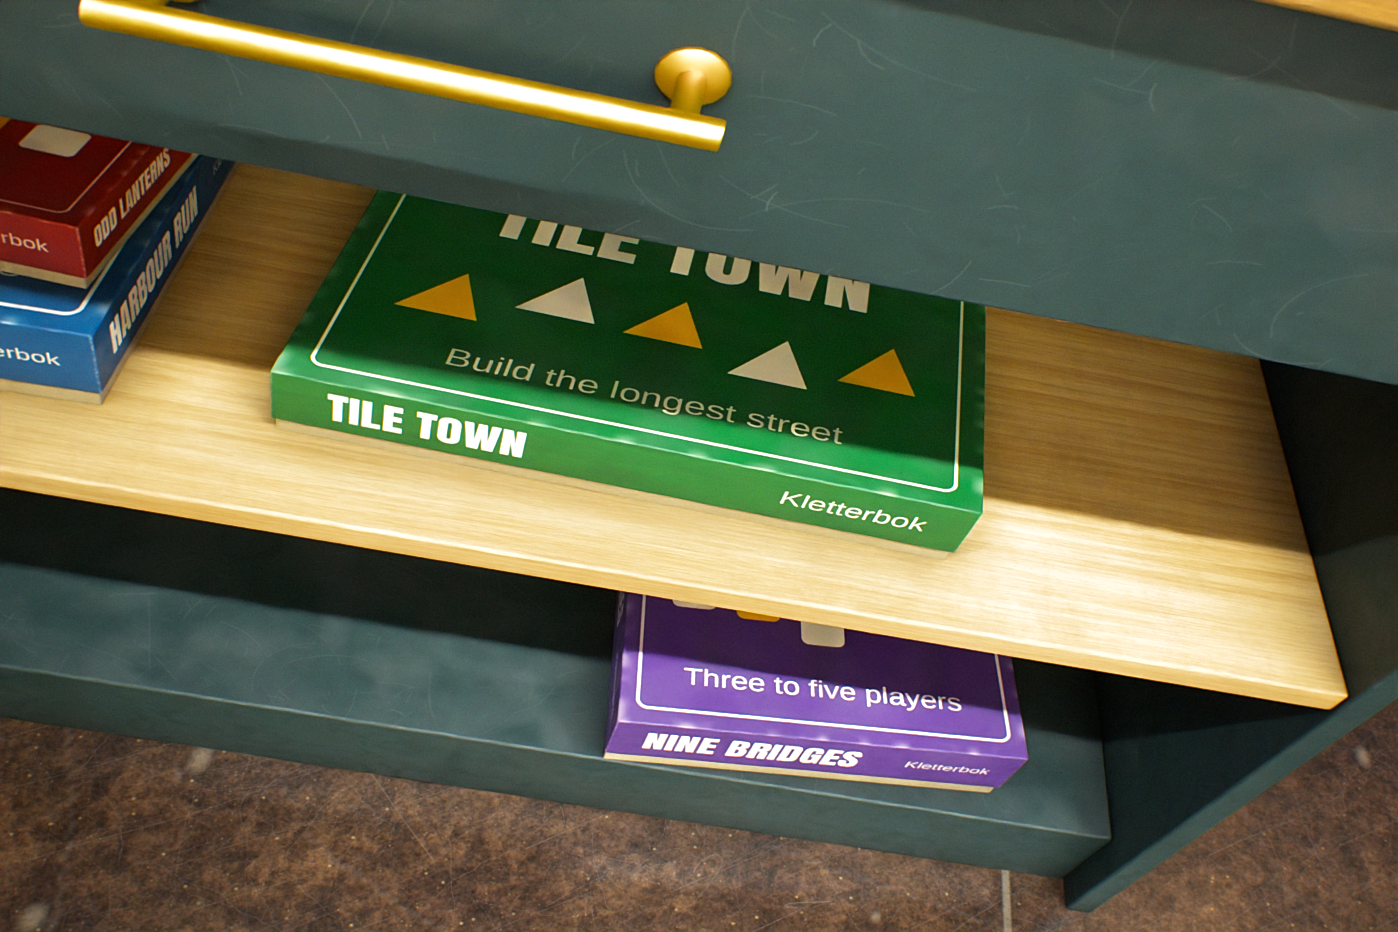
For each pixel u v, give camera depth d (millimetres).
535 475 837
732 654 1069
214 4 505
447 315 844
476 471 836
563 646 1130
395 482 817
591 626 1150
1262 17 474
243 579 1116
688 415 823
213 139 557
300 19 507
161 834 1052
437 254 883
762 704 1042
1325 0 446
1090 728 1176
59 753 1082
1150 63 492
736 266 935
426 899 1057
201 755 1104
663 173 552
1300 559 923
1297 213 541
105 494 781
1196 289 578
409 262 872
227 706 1043
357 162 560
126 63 530
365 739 1069
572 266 901
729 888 1112
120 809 1060
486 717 1070
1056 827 1100
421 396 792
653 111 480
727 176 550
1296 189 532
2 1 512
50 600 1067
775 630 1094
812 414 845
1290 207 539
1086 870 1136
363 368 798
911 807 1088
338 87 531
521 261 894
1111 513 919
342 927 1029
